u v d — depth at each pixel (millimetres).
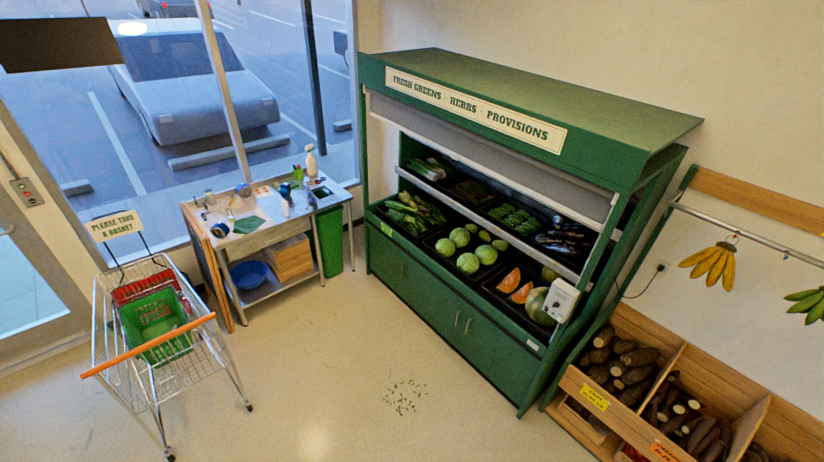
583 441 2279
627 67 1797
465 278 2464
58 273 2384
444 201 2652
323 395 2492
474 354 2591
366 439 2279
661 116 1626
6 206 2057
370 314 3084
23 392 2391
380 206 3052
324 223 2976
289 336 2860
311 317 3023
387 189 3931
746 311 1799
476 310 2317
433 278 2588
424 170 2827
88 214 3979
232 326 2816
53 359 2590
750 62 1464
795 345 1699
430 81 1892
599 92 1899
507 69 2211
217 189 4546
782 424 1847
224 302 2656
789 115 1436
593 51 1886
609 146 1330
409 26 2800
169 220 3977
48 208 2187
